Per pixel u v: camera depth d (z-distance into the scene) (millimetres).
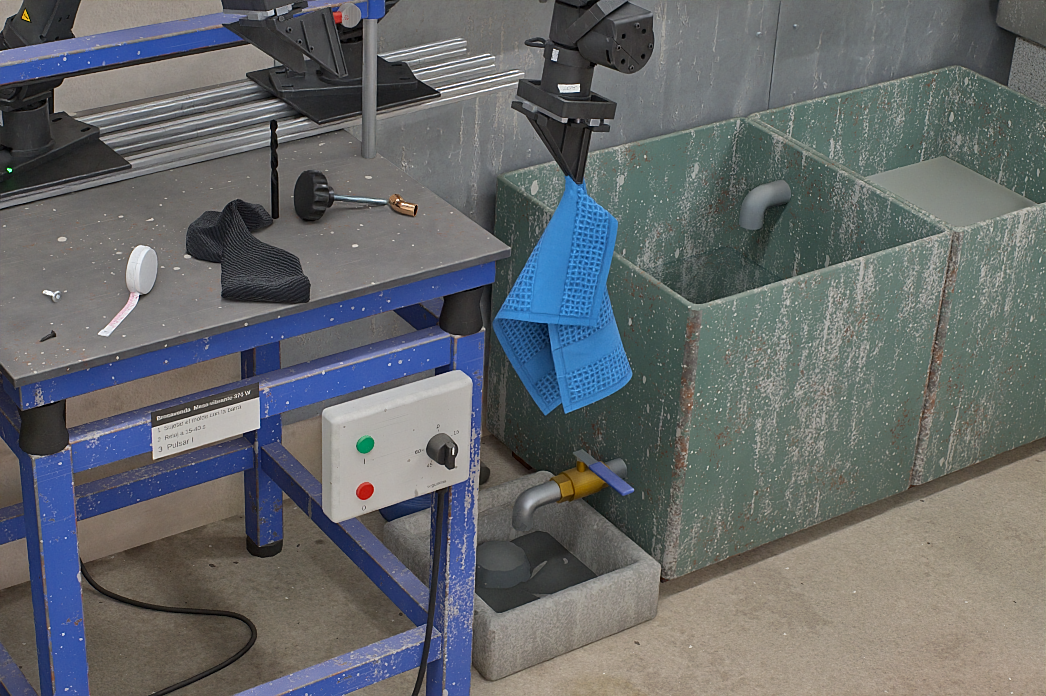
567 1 2151
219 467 2908
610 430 2973
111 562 2995
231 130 2553
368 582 2982
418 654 2551
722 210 3380
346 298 2194
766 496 2991
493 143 3078
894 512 3212
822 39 3390
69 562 2160
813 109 3399
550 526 3081
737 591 3006
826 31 3387
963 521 3198
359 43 2591
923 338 3040
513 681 2797
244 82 2640
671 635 2905
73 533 2146
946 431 3182
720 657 2866
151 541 3046
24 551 2918
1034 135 3454
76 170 2364
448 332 2344
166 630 2859
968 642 2924
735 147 3331
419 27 2903
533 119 2234
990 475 3321
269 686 2453
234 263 2220
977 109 3551
